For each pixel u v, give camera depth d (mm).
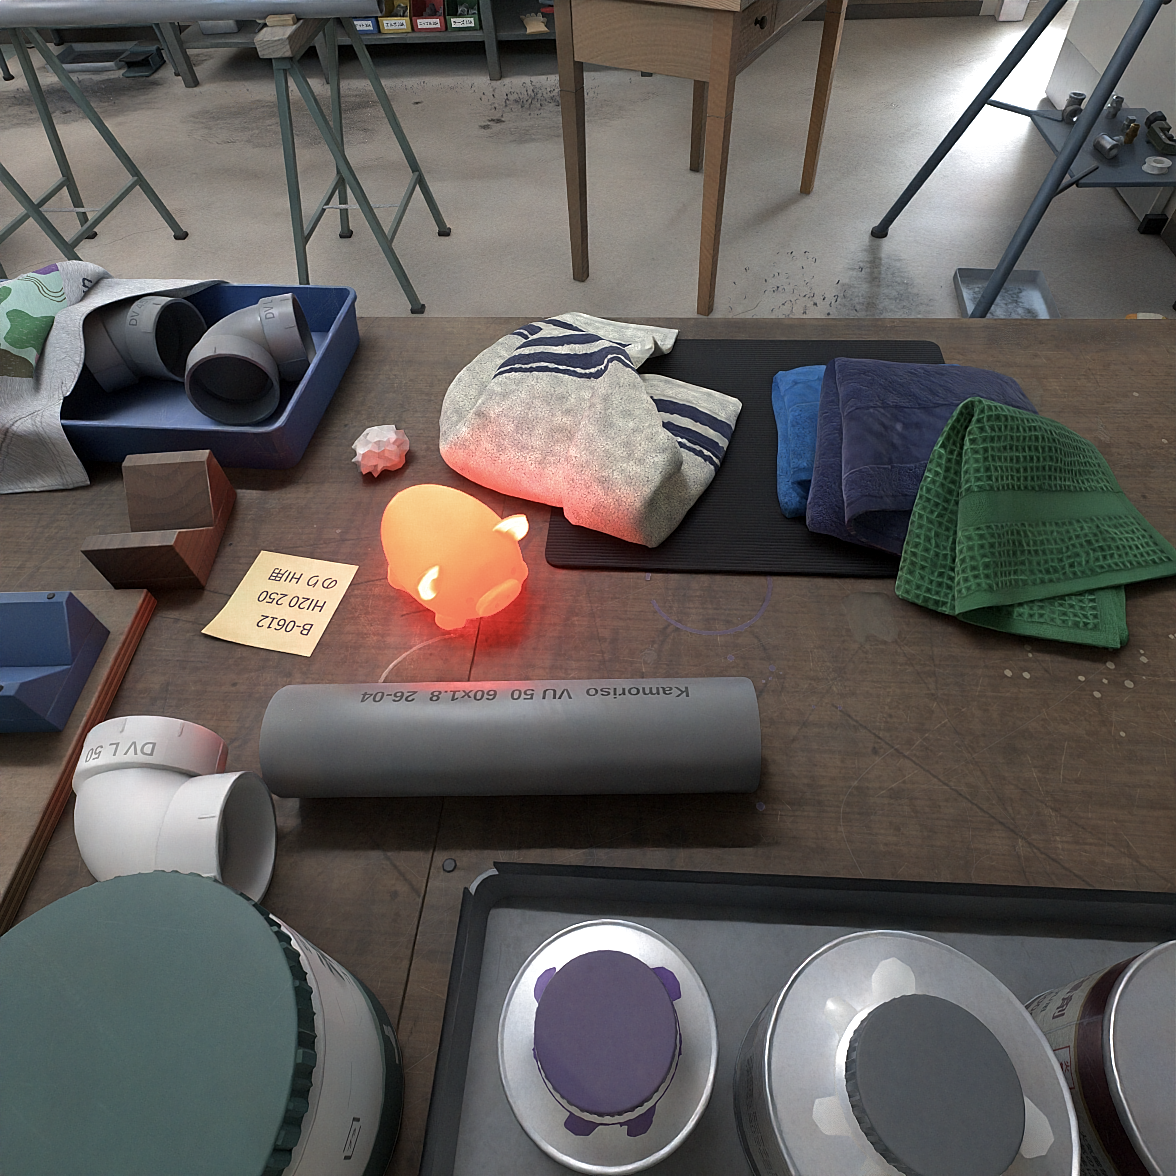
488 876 361
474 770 370
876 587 483
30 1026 228
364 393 632
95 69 3656
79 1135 210
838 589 484
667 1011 250
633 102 3127
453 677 456
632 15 1688
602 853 387
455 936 366
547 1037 247
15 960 240
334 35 2065
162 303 600
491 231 2514
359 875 386
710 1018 267
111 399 636
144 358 605
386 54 3622
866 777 406
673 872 351
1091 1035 254
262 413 606
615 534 495
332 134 1862
